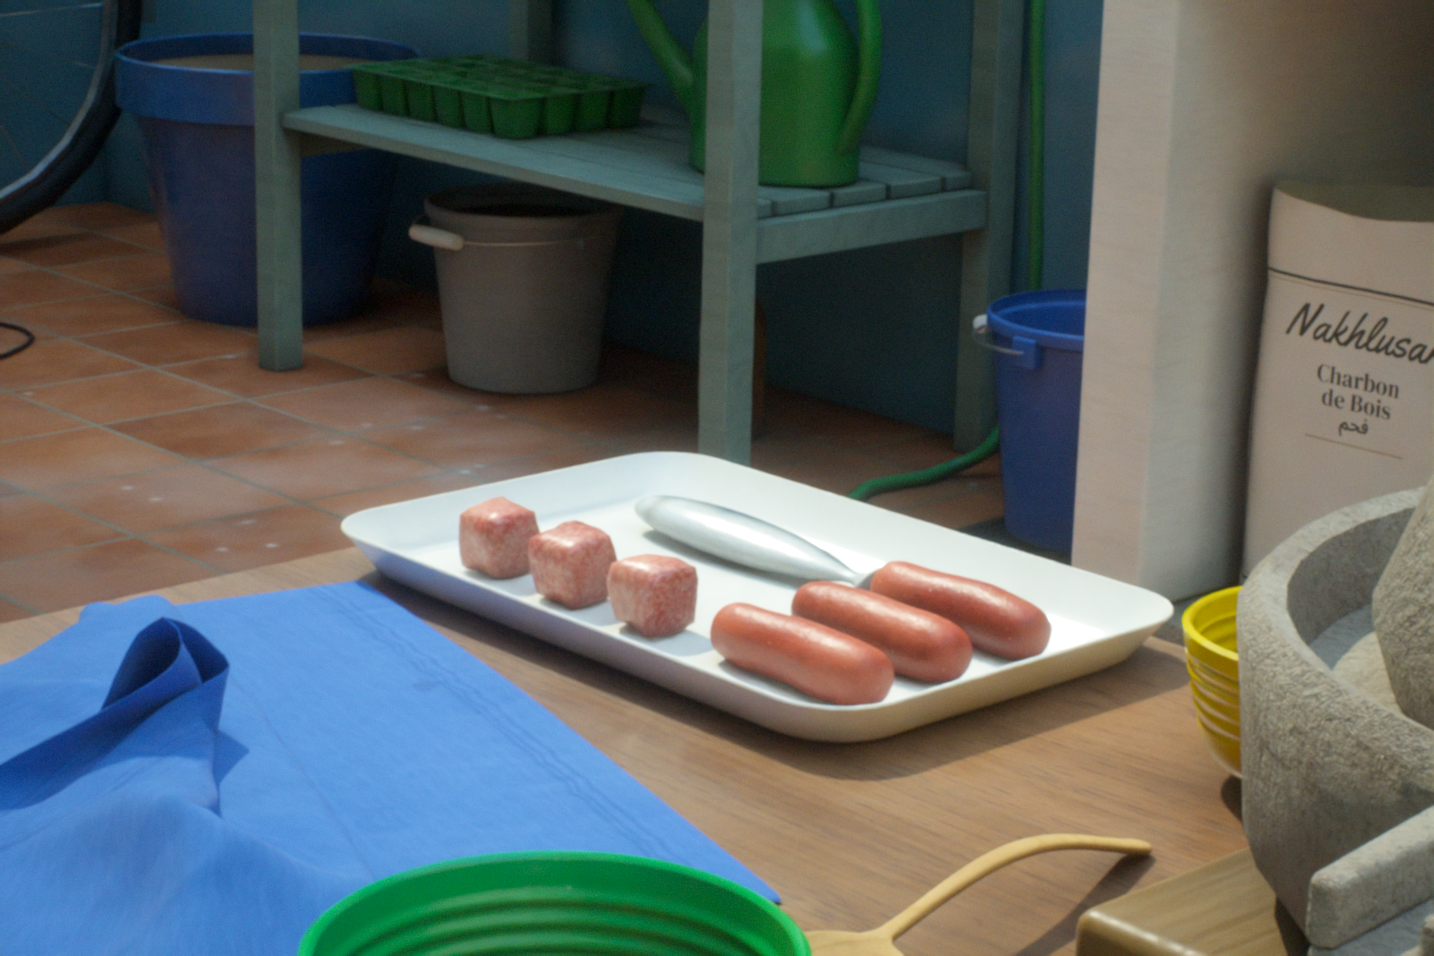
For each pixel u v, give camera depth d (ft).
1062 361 9.658
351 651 3.929
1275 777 2.560
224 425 11.279
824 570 4.202
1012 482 9.976
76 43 15.313
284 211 11.964
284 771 3.395
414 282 13.776
